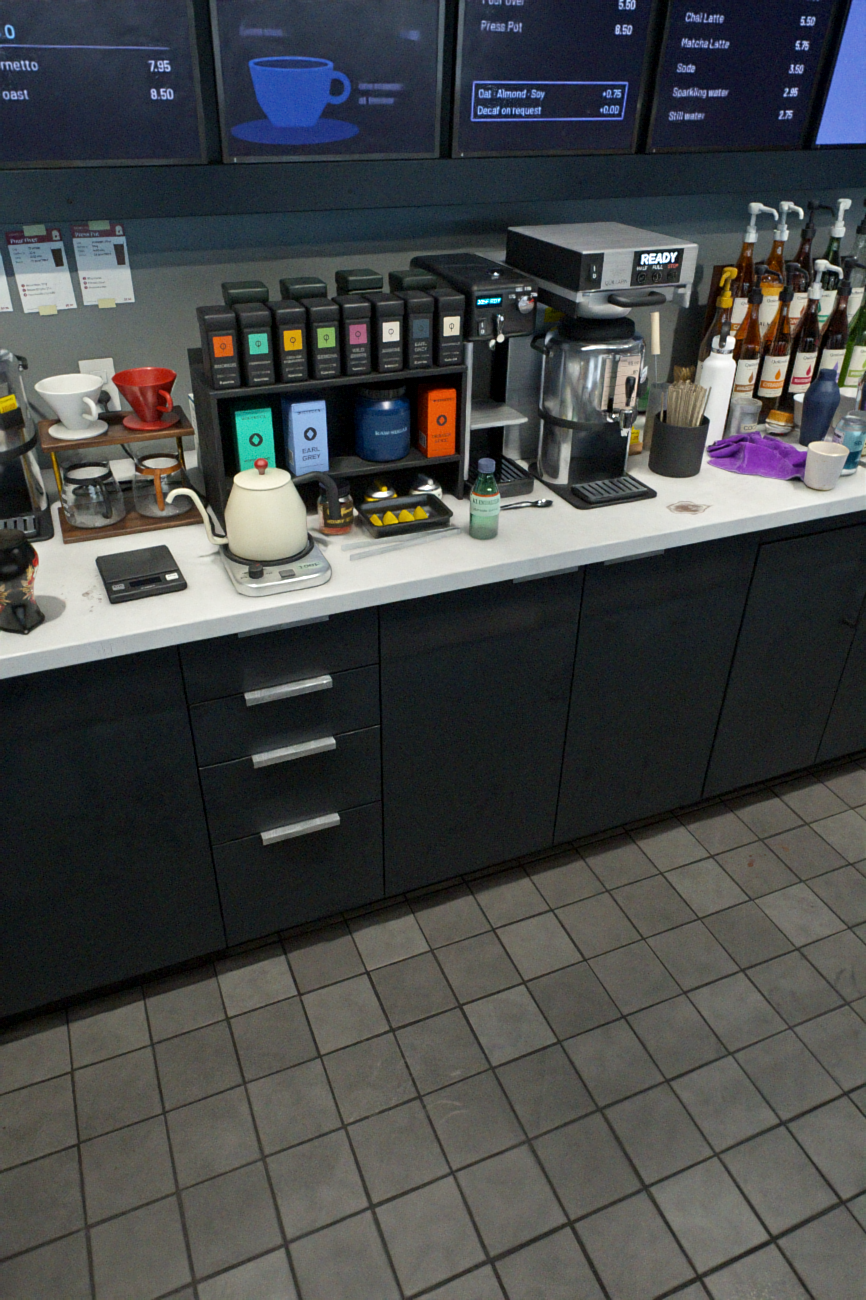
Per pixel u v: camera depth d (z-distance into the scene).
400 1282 1.499
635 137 2.065
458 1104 1.756
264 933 1.962
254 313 1.549
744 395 2.281
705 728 2.198
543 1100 1.765
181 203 1.768
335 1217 1.582
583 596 1.823
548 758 2.031
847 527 2.029
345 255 2.036
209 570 1.623
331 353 1.636
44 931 1.722
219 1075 1.801
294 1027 1.893
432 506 1.843
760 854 2.325
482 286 1.698
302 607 1.543
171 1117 1.728
